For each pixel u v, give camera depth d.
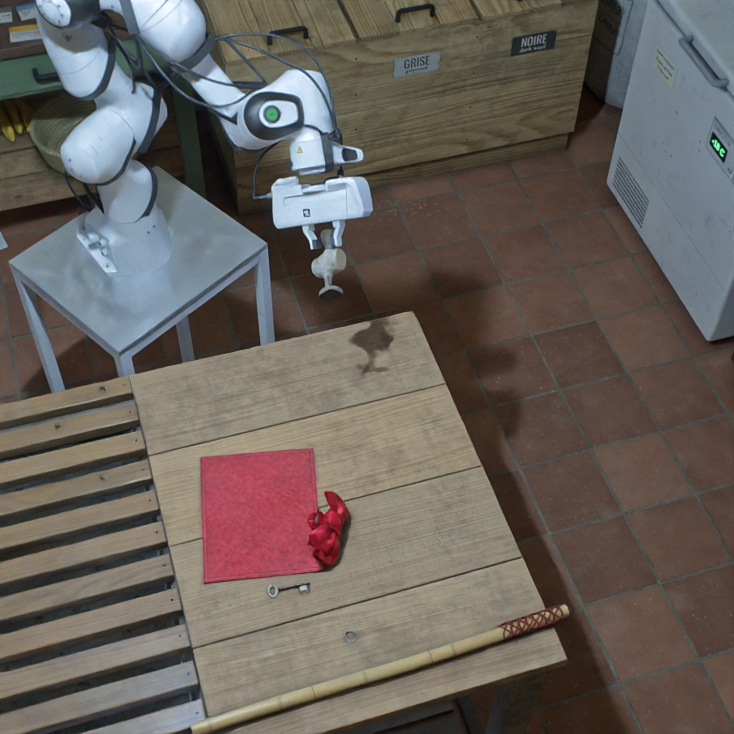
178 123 3.478
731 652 2.894
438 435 2.288
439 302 3.615
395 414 2.319
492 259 3.736
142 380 2.364
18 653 1.992
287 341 2.434
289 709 1.934
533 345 3.511
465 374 3.436
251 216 3.843
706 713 2.793
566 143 4.056
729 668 2.867
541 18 3.563
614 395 3.395
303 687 1.958
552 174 3.991
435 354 3.483
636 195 3.701
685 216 3.427
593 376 3.438
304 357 2.408
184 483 2.210
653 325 3.567
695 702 2.810
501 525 2.161
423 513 2.176
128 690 1.951
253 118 2.050
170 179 2.692
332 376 2.377
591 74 4.197
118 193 2.329
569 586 3.002
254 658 1.990
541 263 3.726
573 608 2.965
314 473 2.224
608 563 3.046
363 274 3.686
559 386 3.415
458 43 3.539
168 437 2.277
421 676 1.973
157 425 2.294
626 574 3.026
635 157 3.654
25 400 2.329
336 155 2.116
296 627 2.027
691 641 2.912
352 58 3.460
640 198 3.683
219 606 2.050
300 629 2.025
